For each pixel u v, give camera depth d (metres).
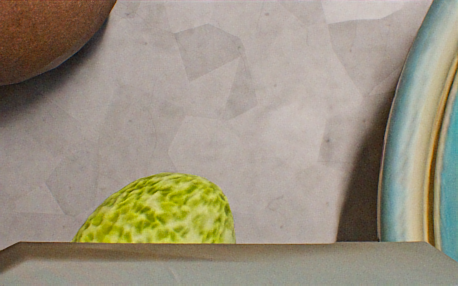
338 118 0.261
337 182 0.260
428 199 0.229
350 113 0.261
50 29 0.223
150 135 0.264
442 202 0.222
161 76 0.265
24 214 0.265
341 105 0.261
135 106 0.265
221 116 0.263
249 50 0.264
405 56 0.261
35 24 0.219
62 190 0.264
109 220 0.230
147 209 0.230
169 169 0.263
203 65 0.264
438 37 0.219
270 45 0.264
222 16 0.265
